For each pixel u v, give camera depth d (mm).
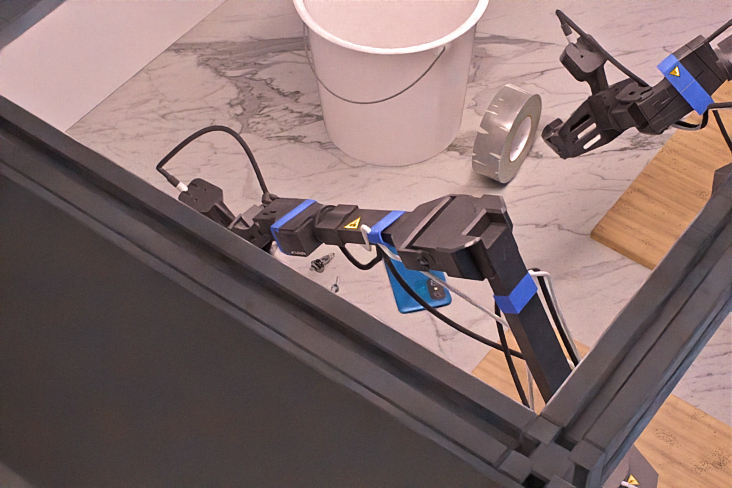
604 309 1915
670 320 750
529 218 2021
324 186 2066
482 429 708
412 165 2091
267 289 767
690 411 1790
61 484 1181
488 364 1840
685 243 772
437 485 723
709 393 1826
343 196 2053
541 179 2069
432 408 706
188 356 819
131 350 871
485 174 2021
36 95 2049
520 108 1968
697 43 1690
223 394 824
